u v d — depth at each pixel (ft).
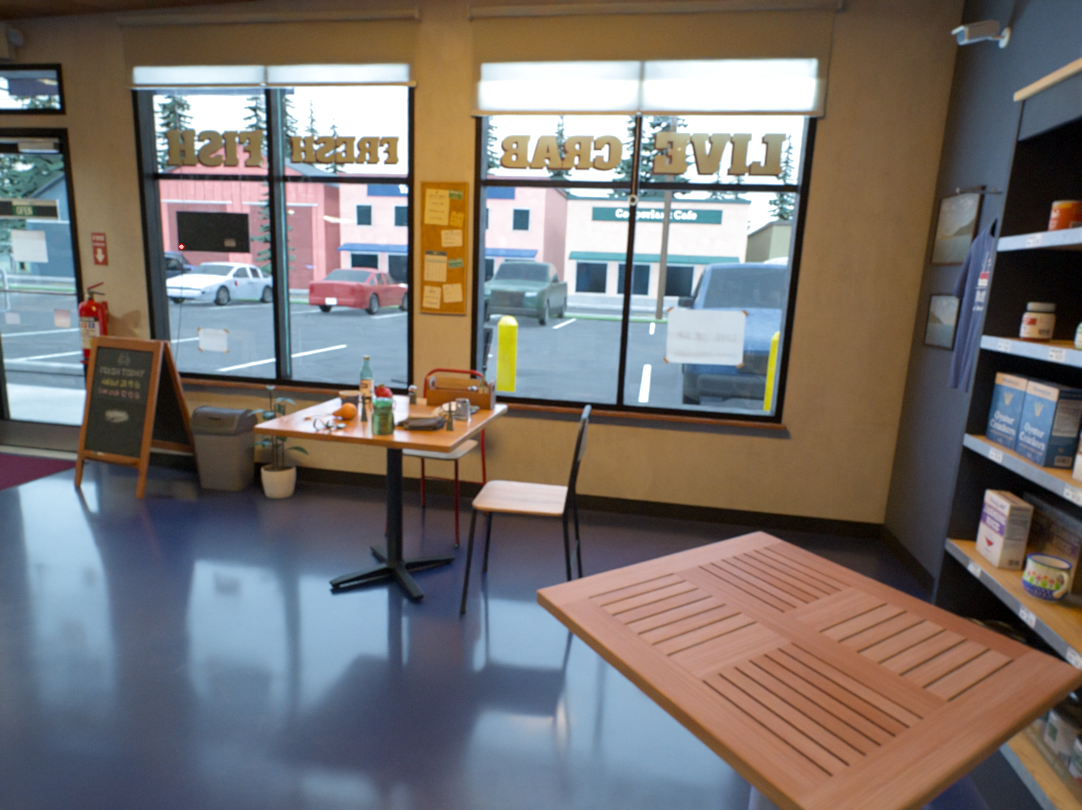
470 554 8.343
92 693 6.604
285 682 6.914
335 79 11.776
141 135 12.692
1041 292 6.031
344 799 5.419
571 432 12.276
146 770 5.635
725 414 11.686
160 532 10.613
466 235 11.876
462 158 11.681
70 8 12.175
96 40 12.489
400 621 8.224
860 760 2.785
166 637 7.648
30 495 12.004
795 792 2.591
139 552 9.850
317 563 9.743
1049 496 6.099
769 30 10.405
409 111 11.672
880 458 11.374
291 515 11.589
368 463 13.150
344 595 8.820
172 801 5.323
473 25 11.184
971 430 6.361
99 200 13.113
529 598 8.961
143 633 7.709
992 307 6.126
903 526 10.680
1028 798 5.102
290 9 11.726
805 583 4.463
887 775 2.705
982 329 6.180
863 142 10.504
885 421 11.244
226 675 6.989
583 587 4.245
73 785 5.441
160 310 13.520
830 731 2.967
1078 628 4.894
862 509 11.592
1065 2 7.305
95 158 12.956
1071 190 5.838
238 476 12.696
